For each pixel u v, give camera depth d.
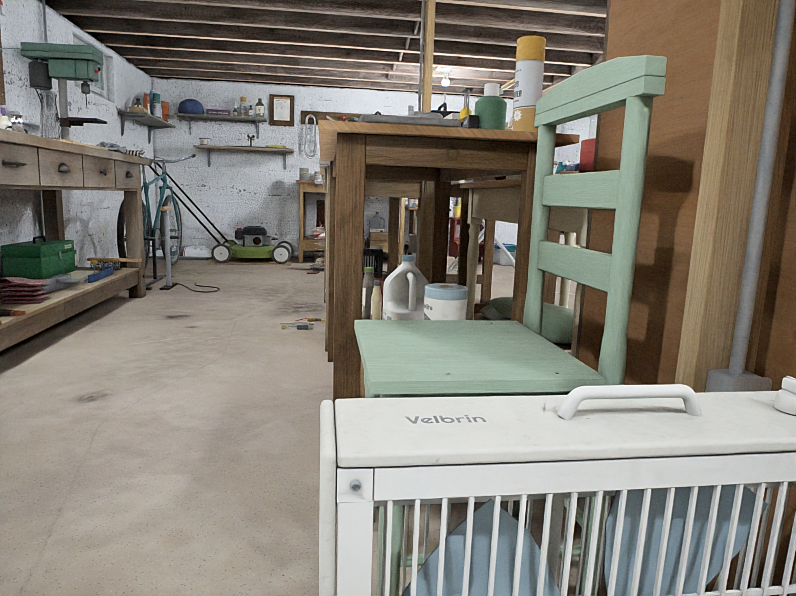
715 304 0.717
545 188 1.126
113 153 2.991
